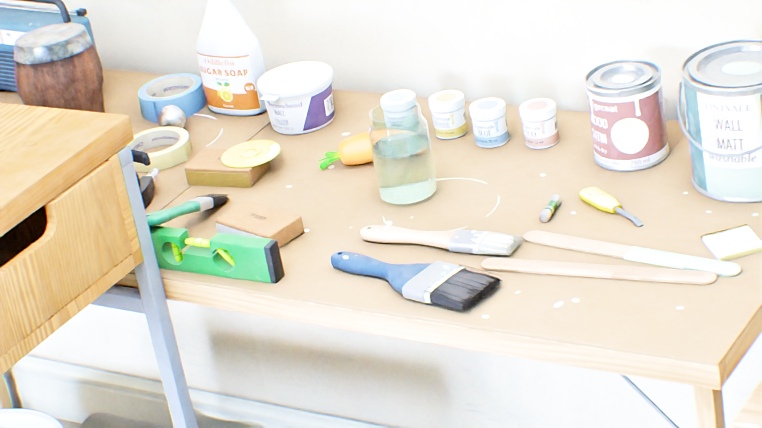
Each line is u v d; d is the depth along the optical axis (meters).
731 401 2.949
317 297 2.460
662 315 2.286
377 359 3.291
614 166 2.627
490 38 2.865
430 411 3.284
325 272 2.514
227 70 2.960
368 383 3.328
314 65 2.939
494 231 2.537
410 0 2.907
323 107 2.895
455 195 2.644
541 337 2.291
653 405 2.595
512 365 3.142
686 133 2.483
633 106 2.579
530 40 2.831
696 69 2.492
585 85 2.818
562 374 3.097
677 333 2.246
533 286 2.396
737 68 2.491
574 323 2.304
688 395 2.986
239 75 2.956
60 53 2.895
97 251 2.453
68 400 3.745
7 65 3.198
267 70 3.116
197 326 3.482
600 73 2.628
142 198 2.756
